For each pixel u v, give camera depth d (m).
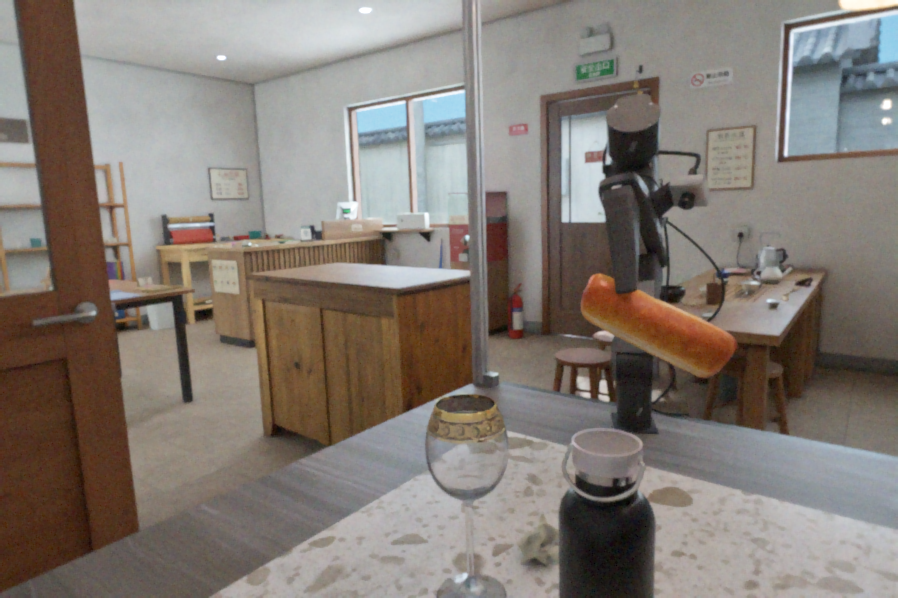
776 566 0.658
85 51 5.773
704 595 0.614
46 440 1.328
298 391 2.903
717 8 4.142
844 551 0.681
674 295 2.844
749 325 2.322
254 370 4.464
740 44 4.086
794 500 0.803
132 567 0.701
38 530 1.328
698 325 0.528
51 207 1.295
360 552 0.712
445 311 2.564
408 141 6.129
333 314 2.628
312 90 6.824
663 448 0.985
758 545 0.699
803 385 3.678
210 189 7.096
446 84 5.655
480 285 1.331
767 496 0.816
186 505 2.423
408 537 0.741
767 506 0.785
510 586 0.639
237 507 0.836
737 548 0.694
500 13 5.051
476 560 0.688
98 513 1.415
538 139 5.138
